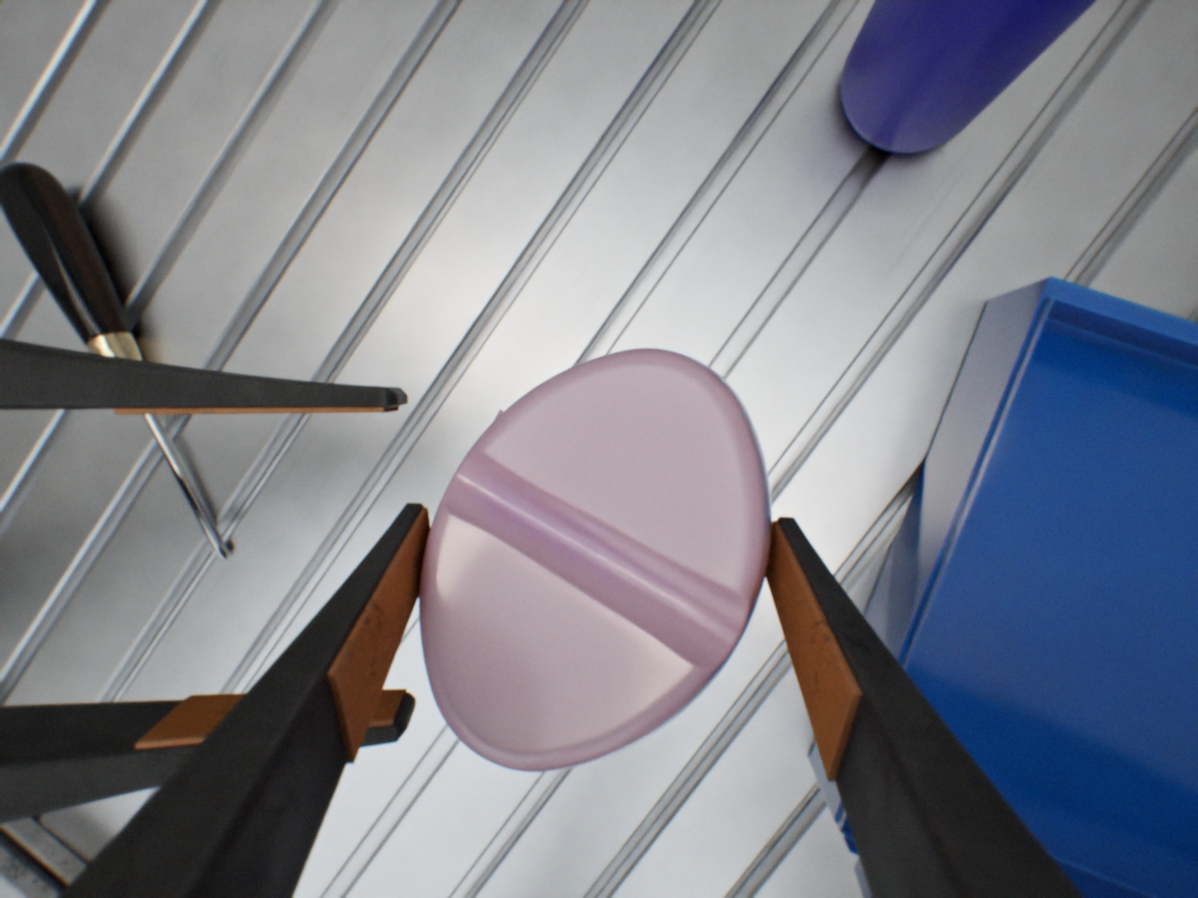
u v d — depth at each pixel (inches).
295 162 12.22
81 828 13.11
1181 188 10.64
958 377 11.02
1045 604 11.01
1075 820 11.06
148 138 12.51
